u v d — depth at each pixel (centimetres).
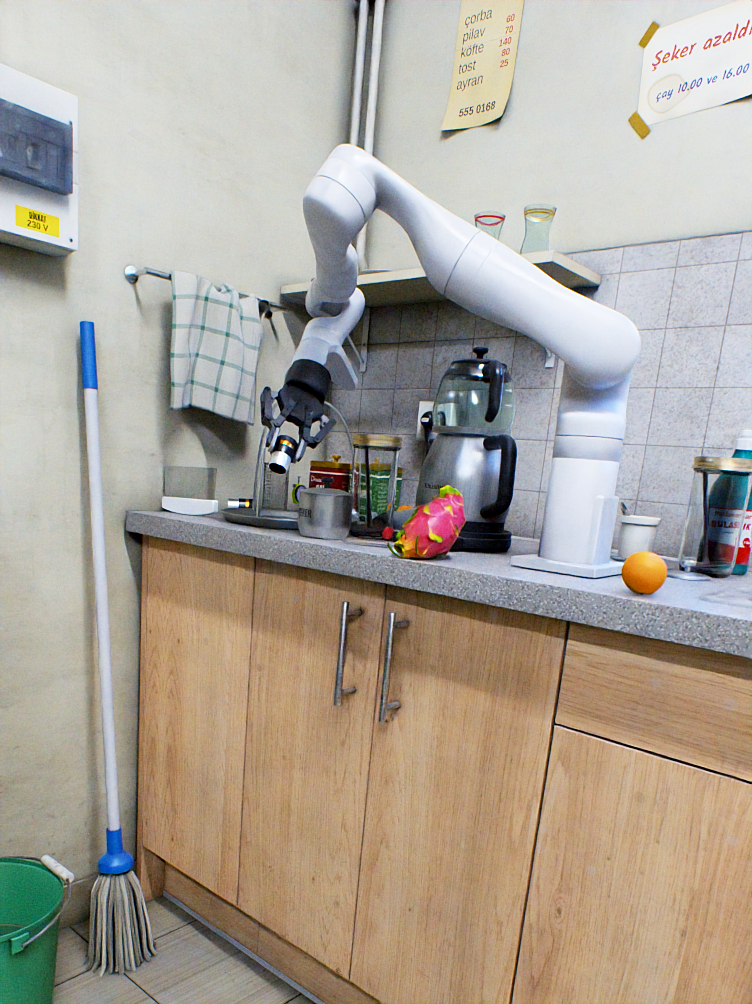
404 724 120.0
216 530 138.6
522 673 105.0
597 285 144.2
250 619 141.4
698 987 94.1
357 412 187.1
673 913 95.1
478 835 113.3
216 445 171.9
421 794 119.5
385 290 161.9
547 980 108.4
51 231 128.1
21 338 136.0
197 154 153.0
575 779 101.7
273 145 165.6
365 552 116.1
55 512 147.7
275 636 137.4
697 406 135.7
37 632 150.3
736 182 128.3
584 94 143.0
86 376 140.9
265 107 162.1
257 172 164.1
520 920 110.2
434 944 121.5
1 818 153.4
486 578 102.4
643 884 97.2
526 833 107.7
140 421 156.7
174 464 164.9
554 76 146.3
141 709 169.6
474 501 127.8
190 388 158.7
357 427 187.7
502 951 113.0
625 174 139.9
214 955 164.2
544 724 103.7
